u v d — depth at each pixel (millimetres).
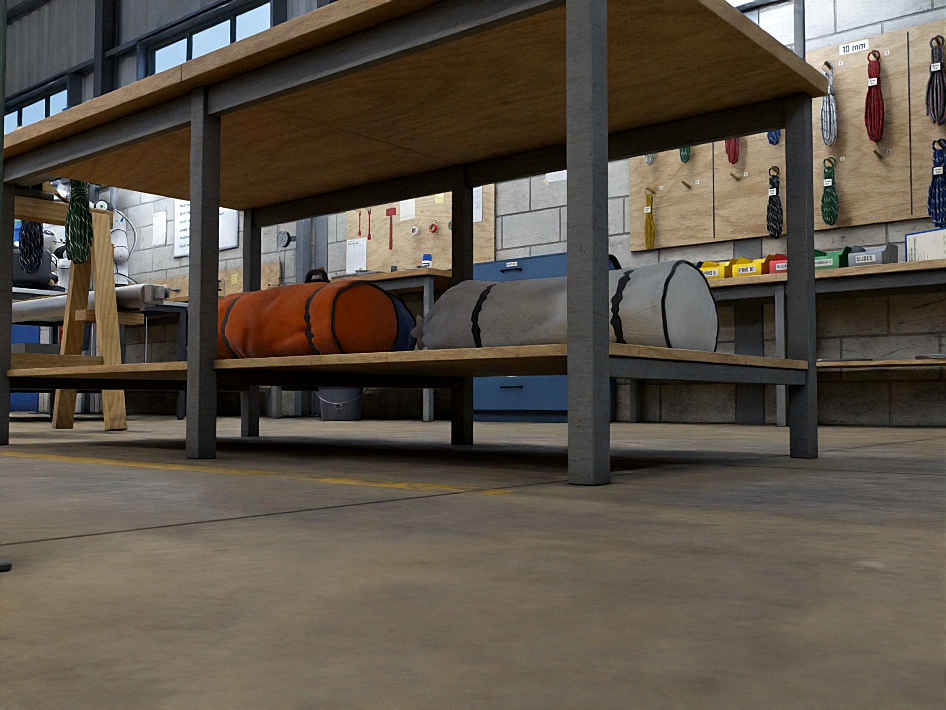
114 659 420
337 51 1667
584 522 898
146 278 8691
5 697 366
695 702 360
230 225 7862
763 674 397
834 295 4591
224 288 7096
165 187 2834
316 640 453
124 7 9535
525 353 1404
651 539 787
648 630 474
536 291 1990
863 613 512
